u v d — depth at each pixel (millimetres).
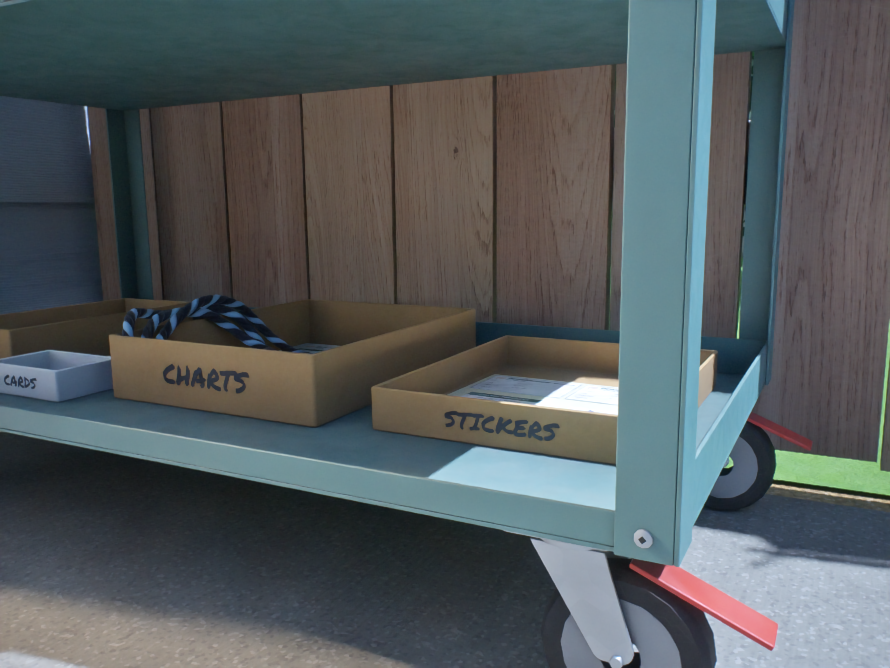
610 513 398
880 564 659
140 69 807
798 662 521
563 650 458
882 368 779
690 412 380
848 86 754
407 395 593
